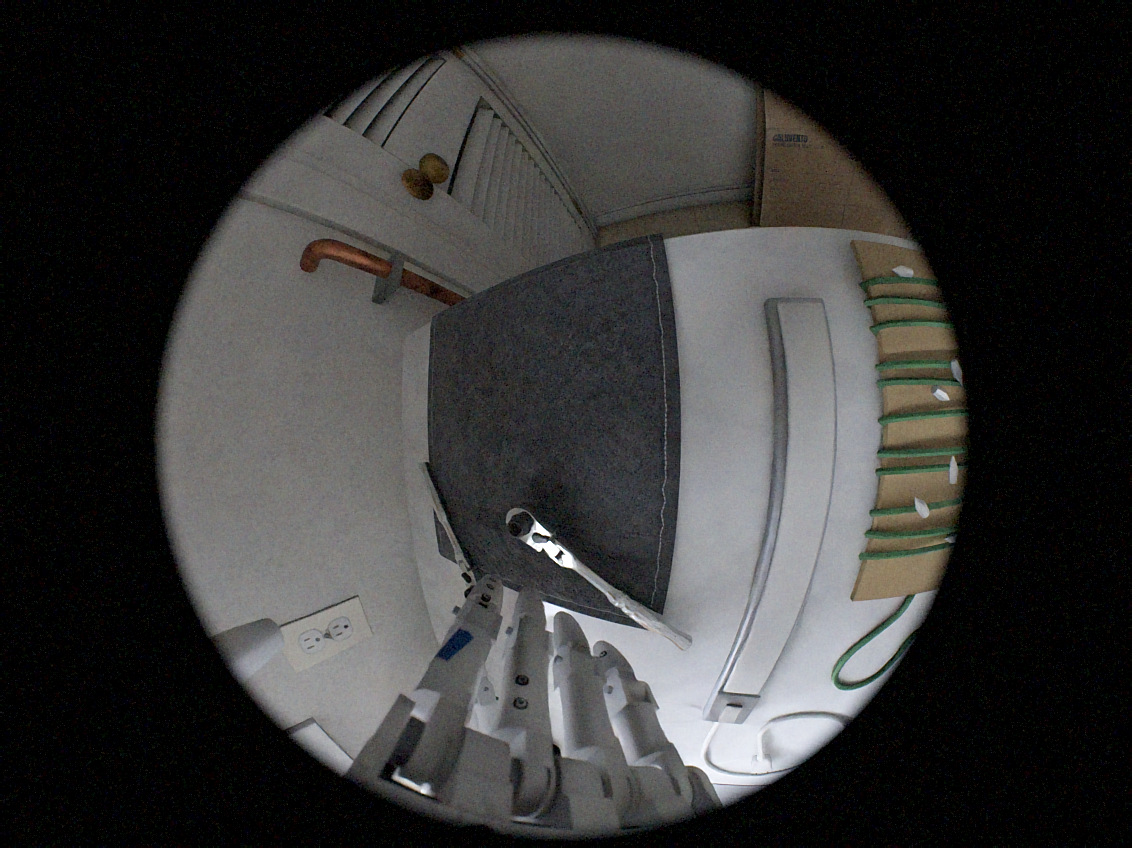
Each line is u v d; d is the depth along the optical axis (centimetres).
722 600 11.9
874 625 6.2
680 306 12.7
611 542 15.1
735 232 10.4
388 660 22.4
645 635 14.4
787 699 8.4
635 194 80.0
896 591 5.3
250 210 7.5
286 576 14.4
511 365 18.4
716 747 10.3
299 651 12.7
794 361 9.0
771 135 29.8
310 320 17.2
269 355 14.0
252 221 8.3
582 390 15.7
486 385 19.8
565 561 14.8
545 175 58.8
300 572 15.9
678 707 12.7
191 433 7.6
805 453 9.0
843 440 8.6
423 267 28.5
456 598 25.1
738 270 10.8
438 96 19.4
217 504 9.5
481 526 21.0
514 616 7.8
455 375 21.8
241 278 9.6
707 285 11.8
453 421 22.2
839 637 7.5
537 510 16.1
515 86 31.9
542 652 5.8
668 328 12.9
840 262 7.4
